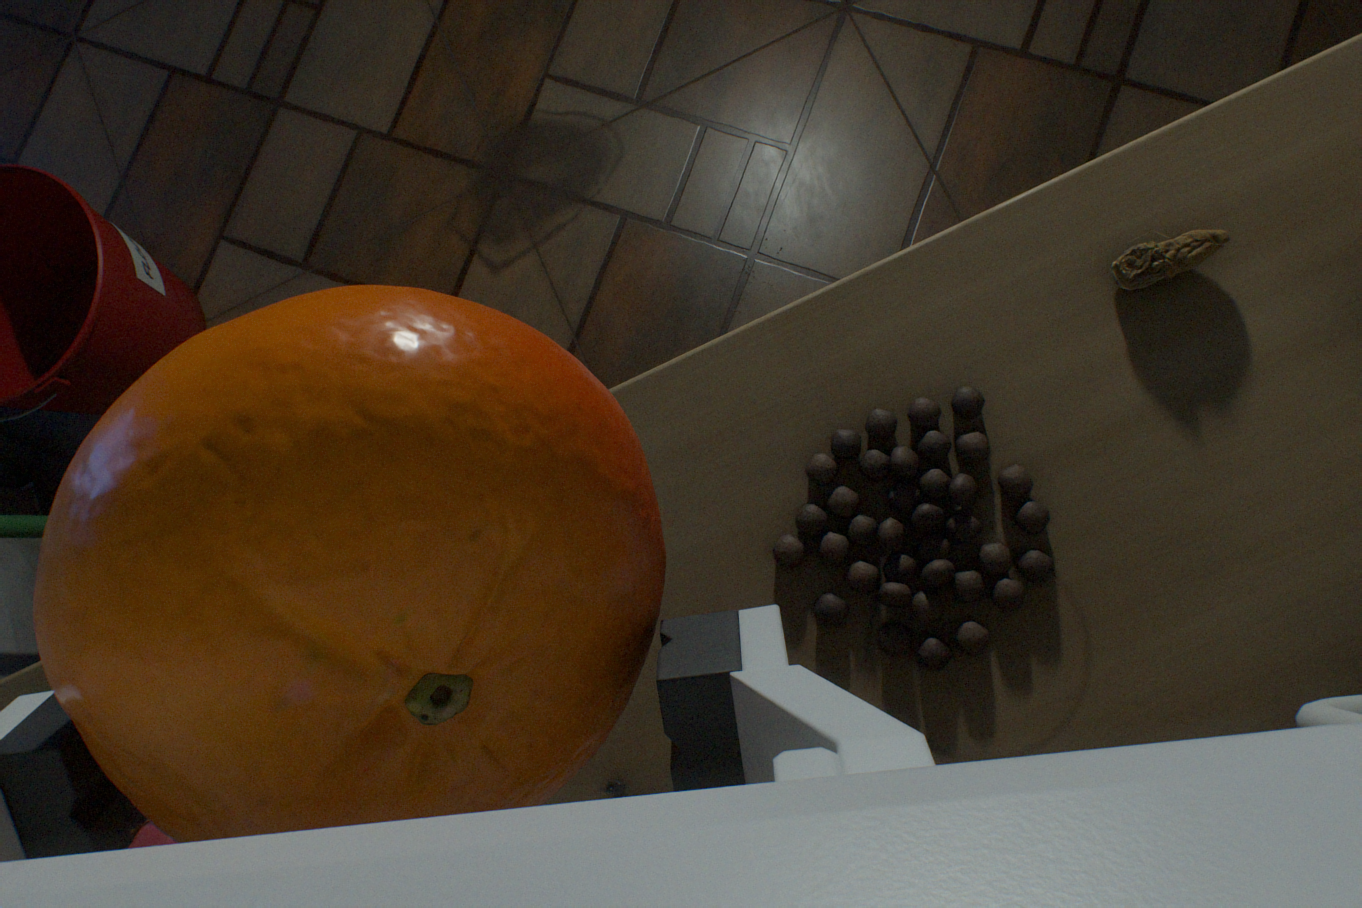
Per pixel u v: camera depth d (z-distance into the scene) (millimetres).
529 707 109
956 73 1312
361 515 95
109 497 97
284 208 1417
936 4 1331
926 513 379
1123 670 371
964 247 404
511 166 1378
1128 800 68
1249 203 392
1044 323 395
